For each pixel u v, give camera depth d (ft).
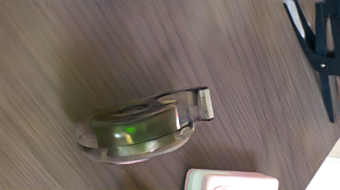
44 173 0.655
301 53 1.177
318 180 2.600
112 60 0.736
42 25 0.645
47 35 0.651
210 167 0.925
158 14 0.806
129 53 0.761
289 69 1.136
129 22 0.759
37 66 0.641
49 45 0.654
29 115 0.635
